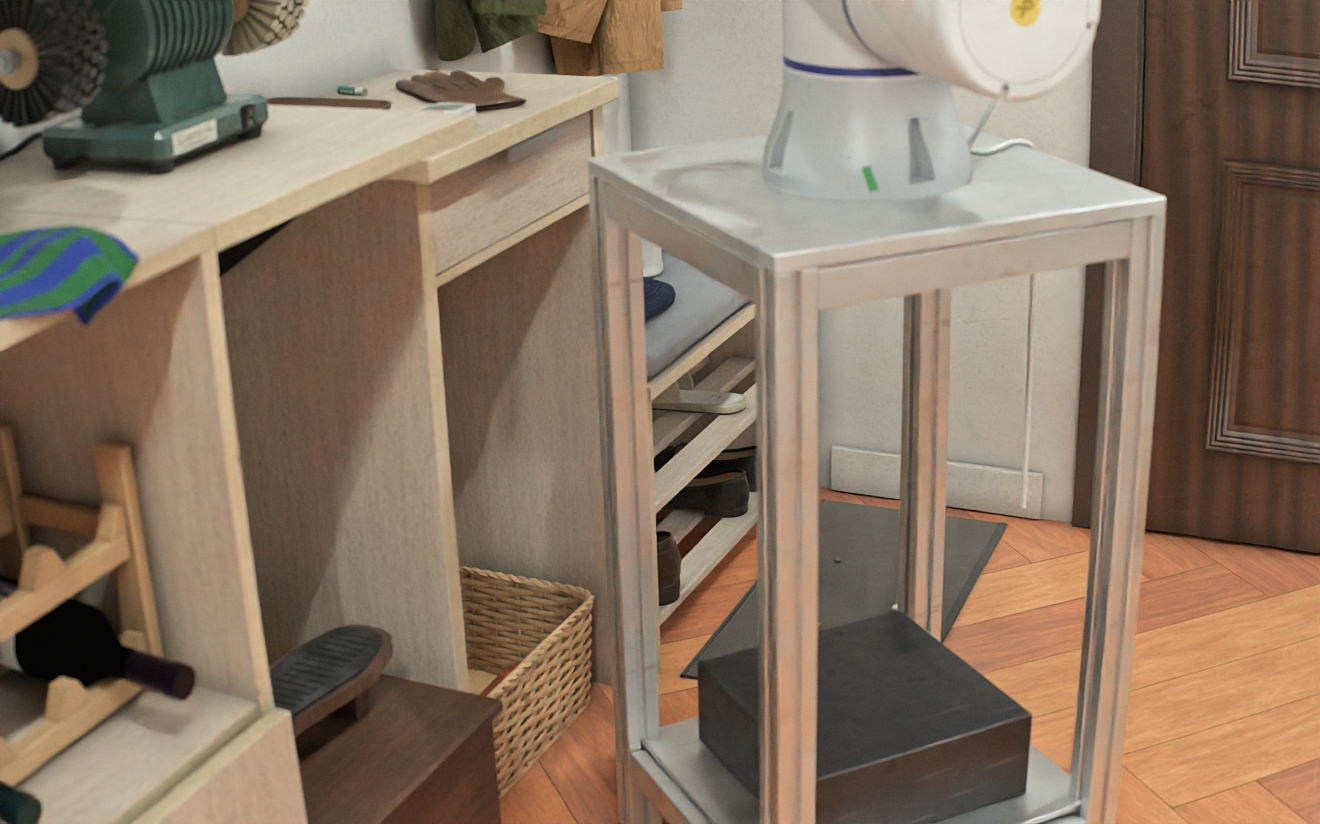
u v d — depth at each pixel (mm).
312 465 2011
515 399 2362
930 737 1840
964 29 1407
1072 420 2836
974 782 1872
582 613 2344
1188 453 2774
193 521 1462
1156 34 2564
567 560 2419
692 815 1922
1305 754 2214
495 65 2537
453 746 1833
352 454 1981
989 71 1429
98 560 1439
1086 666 1832
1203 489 2783
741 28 2831
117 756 1425
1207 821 2092
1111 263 1675
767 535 1602
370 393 1941
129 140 1529
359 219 1868
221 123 1594
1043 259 1604
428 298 1875
